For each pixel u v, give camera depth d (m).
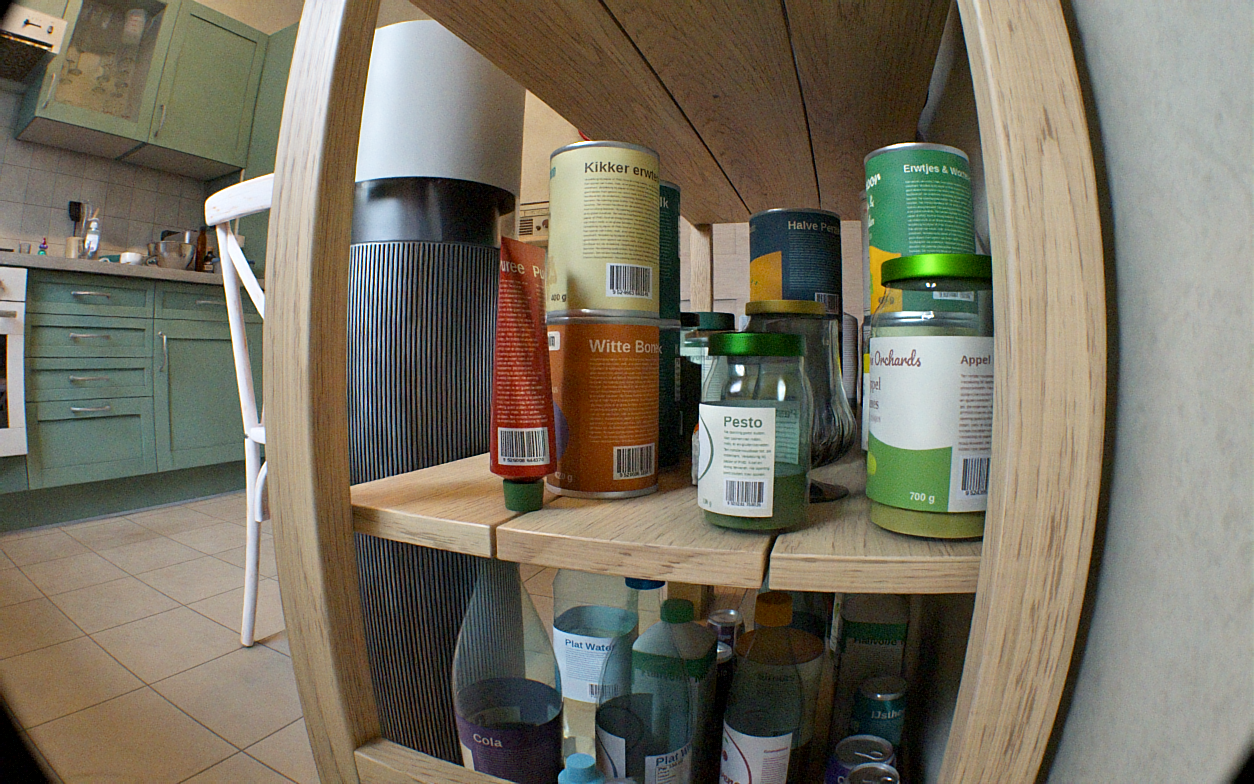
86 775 0.483
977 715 0.215
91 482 1.630
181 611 1.123
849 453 0.570
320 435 0.323
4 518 1.236
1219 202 0.127
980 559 0.248
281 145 0.325
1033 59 0.207
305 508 0.318
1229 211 0.122
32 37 1.196
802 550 0.279
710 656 0.568
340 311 0.338
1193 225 0.146
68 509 1.515
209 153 2.295
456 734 0.640
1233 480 0.122
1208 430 0.139
